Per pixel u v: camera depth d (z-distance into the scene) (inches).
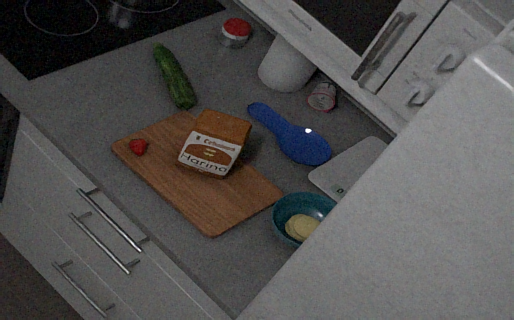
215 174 74.41
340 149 81.35
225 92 81.88
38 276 104.68
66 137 74.66
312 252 53.32
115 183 73.24
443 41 52.30
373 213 47.54
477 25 50.08
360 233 49.20
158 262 77.24
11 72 77.15
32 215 91.15
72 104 76.79
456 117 40.05
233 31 83.45
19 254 105.70
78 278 91.64
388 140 83.44
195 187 74.17
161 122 77.22
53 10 82.15
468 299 45.98
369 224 48.26
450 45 51.59
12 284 103.30
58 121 75.40
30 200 89.43
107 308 88.12
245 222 74.19
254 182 75.97
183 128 77.43
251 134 79.78
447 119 40.48
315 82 85.43
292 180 77.94
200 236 72.32
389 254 48.44
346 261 51.46
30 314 101.74
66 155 74.65
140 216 72.01
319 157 79.56
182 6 86.57
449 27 51.47
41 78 77.58
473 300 45.75
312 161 79.22
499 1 51.44
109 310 90.49
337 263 52.17
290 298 57.75
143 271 80.24
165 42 83.62
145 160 74.50
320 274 53.96
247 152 78.49
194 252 71.32
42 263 96.39
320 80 85.75
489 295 44.74
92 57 80.21
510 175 39.69
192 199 73.41
